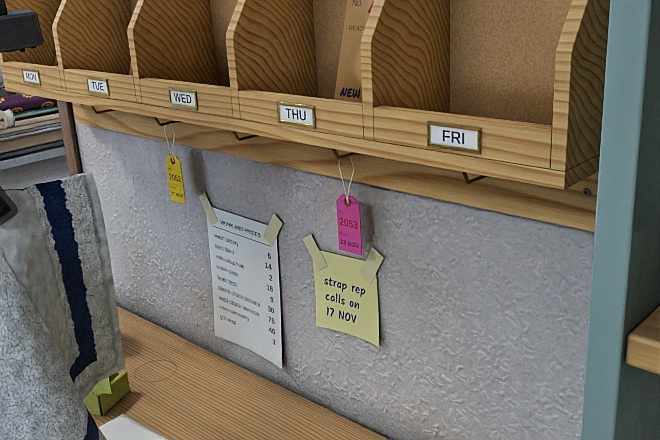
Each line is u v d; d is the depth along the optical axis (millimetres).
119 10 1048
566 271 707
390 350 902
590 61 538
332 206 902
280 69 805
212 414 1001
